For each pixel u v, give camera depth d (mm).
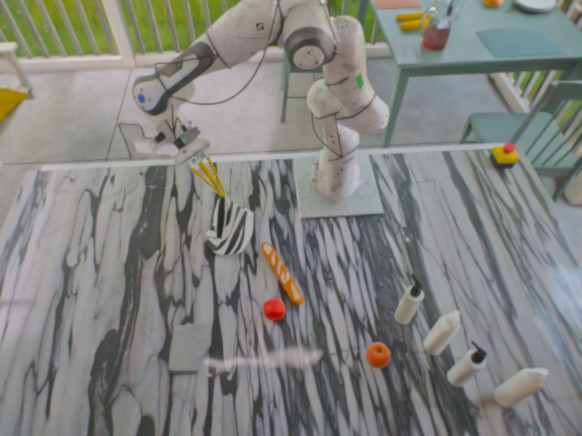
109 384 1083
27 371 1104
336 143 1282
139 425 1022
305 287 1252
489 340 1148
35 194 1487
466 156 1592
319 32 881
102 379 1091
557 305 1211
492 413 1034
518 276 1271
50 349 1141
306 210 1418
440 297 1229
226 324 1182
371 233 1373
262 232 1378
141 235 1374
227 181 1520
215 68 968
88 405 1052
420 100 3014
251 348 1139
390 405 1047
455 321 963
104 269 1295
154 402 1055
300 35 878
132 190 1496
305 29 877
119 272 1288
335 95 1111
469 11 2280
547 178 2536
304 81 3166
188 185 1509
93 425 1023
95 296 1238
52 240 1364
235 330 1171
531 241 1349
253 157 1600
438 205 1444
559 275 1272
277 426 1019
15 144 2753
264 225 1396
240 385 1079
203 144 1191
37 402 1057
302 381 1084
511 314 1195
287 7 914
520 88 3060
